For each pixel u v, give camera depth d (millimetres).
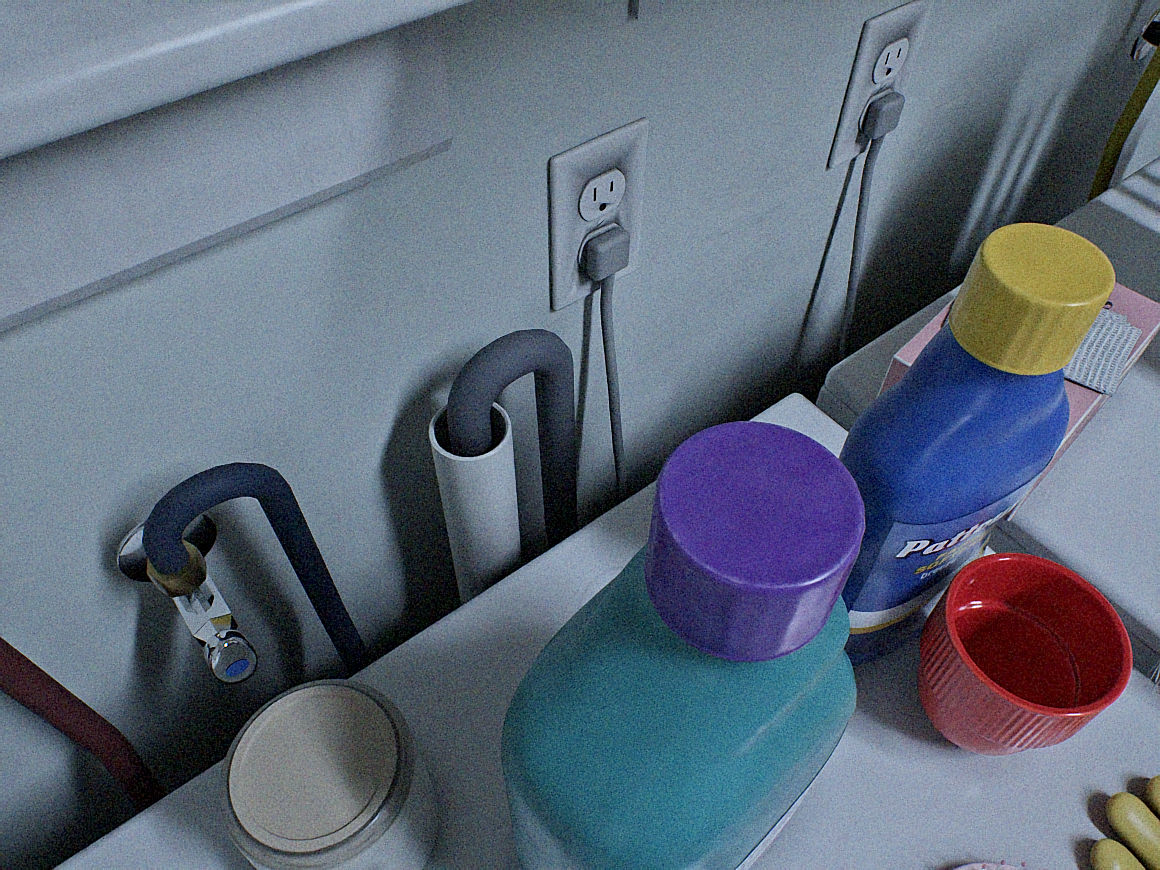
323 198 405
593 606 309
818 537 235
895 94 655
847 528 237
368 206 441
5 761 532
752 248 693
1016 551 599
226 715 648
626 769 269
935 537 407
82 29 275
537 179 501
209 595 465
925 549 415
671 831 267
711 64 531
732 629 242
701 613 243
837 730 304
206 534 508
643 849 267
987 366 356
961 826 464
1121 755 488
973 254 997
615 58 480
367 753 394
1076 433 582
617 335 652
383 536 628
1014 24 727
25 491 421
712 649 255
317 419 513
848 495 244
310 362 482
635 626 278
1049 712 400
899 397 386
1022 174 938
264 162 372
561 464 595
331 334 479
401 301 495
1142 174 824
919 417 377
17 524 430
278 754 393
